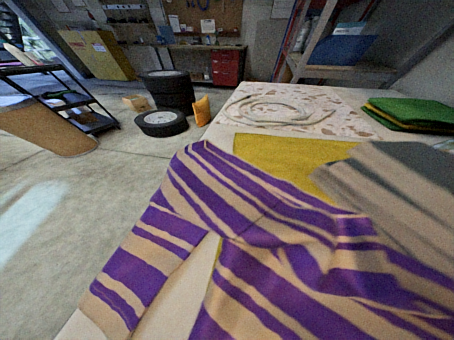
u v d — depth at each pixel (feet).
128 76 11.593
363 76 1.881
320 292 0.356
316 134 0.994
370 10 2.667
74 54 11.225
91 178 3.892
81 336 0.323
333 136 0.976
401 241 0.394
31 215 3.089
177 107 6.189
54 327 1.915
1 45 12.843
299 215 0.467
